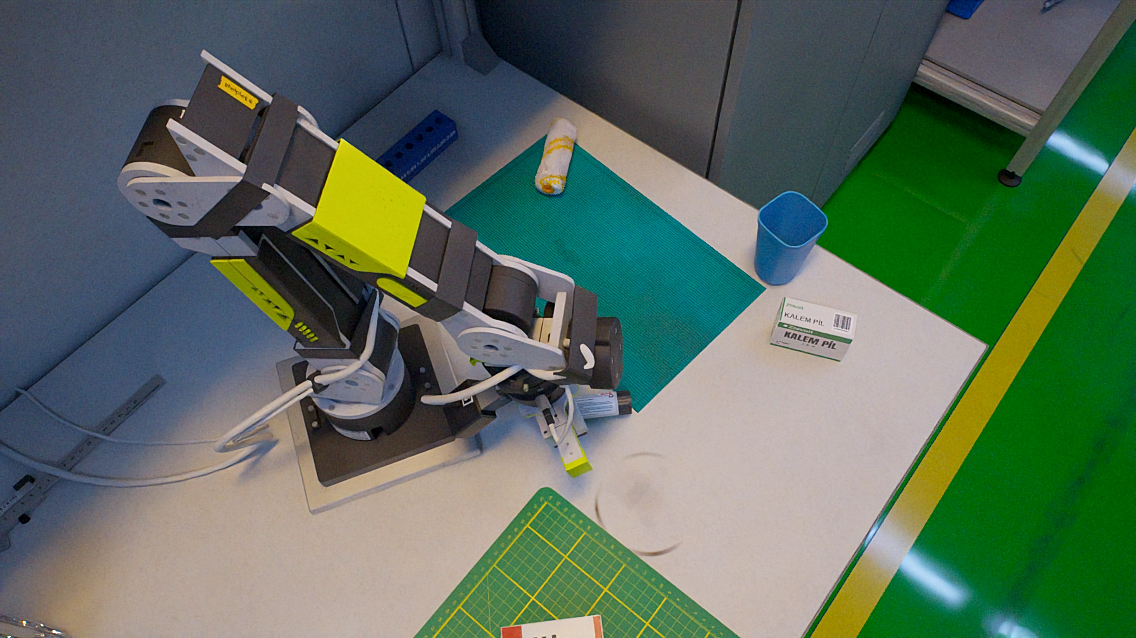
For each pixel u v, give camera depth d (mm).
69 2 723
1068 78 1711
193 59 852
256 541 822
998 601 1531
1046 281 1861
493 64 1130
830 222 1949
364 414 784
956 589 1542
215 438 869
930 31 1721
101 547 821
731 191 1167
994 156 2037
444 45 1130
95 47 764
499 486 845
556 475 850
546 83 1185
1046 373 1752
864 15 1212
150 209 526
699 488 841
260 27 896
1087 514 1607
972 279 1867
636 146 1061
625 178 1036
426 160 1040
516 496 840
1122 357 1768
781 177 1372
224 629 782
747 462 854
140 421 886
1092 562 1563
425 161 1039
